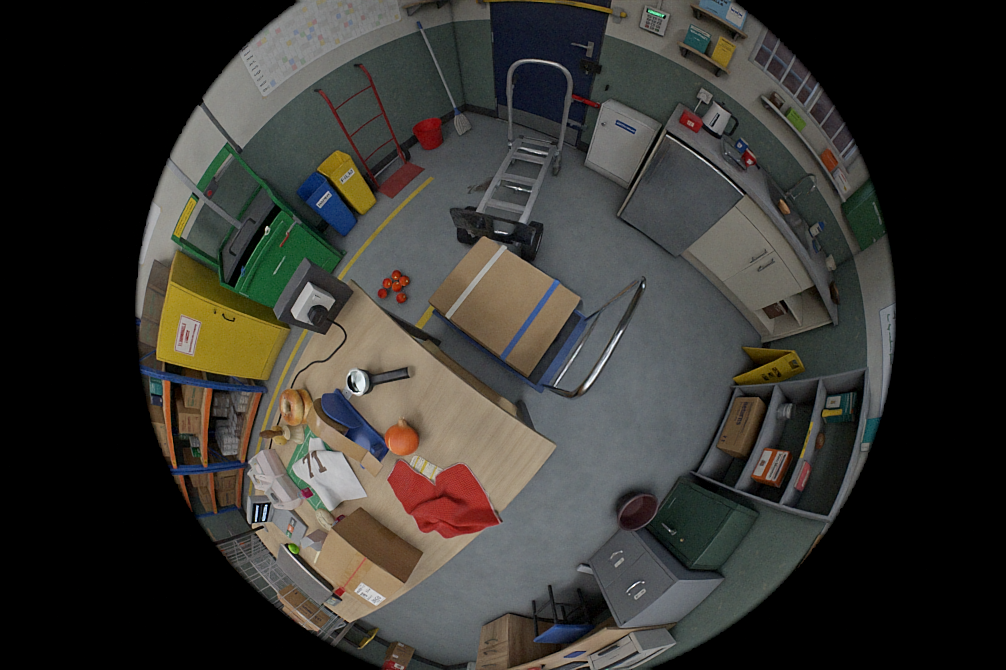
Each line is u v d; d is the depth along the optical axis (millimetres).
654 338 1413
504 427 496
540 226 1338
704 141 763
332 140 1151
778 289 946
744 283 1194
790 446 595
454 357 1383
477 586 910
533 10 698
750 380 1185
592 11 562
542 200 1683
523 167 1784
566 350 1232
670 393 1315
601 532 1062
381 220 1652
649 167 1091
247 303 994
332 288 494
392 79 1134
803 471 316
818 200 495
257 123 478
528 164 1796
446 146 1884
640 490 1142
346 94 935
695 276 1539
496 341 1000
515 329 1013
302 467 400
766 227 778
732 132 703
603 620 588
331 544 254
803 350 841
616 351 1393
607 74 1033
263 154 689
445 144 1894
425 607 767
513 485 458
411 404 506
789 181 654
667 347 1396
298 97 622
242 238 711
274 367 1317
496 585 920
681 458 1186
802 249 620
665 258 1571
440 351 1154
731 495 825
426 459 471
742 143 717
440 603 808
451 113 1966
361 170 1614
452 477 451
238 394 991
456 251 1565
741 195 769
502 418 502
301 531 330
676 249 1461
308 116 814
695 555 511
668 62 675
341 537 269
